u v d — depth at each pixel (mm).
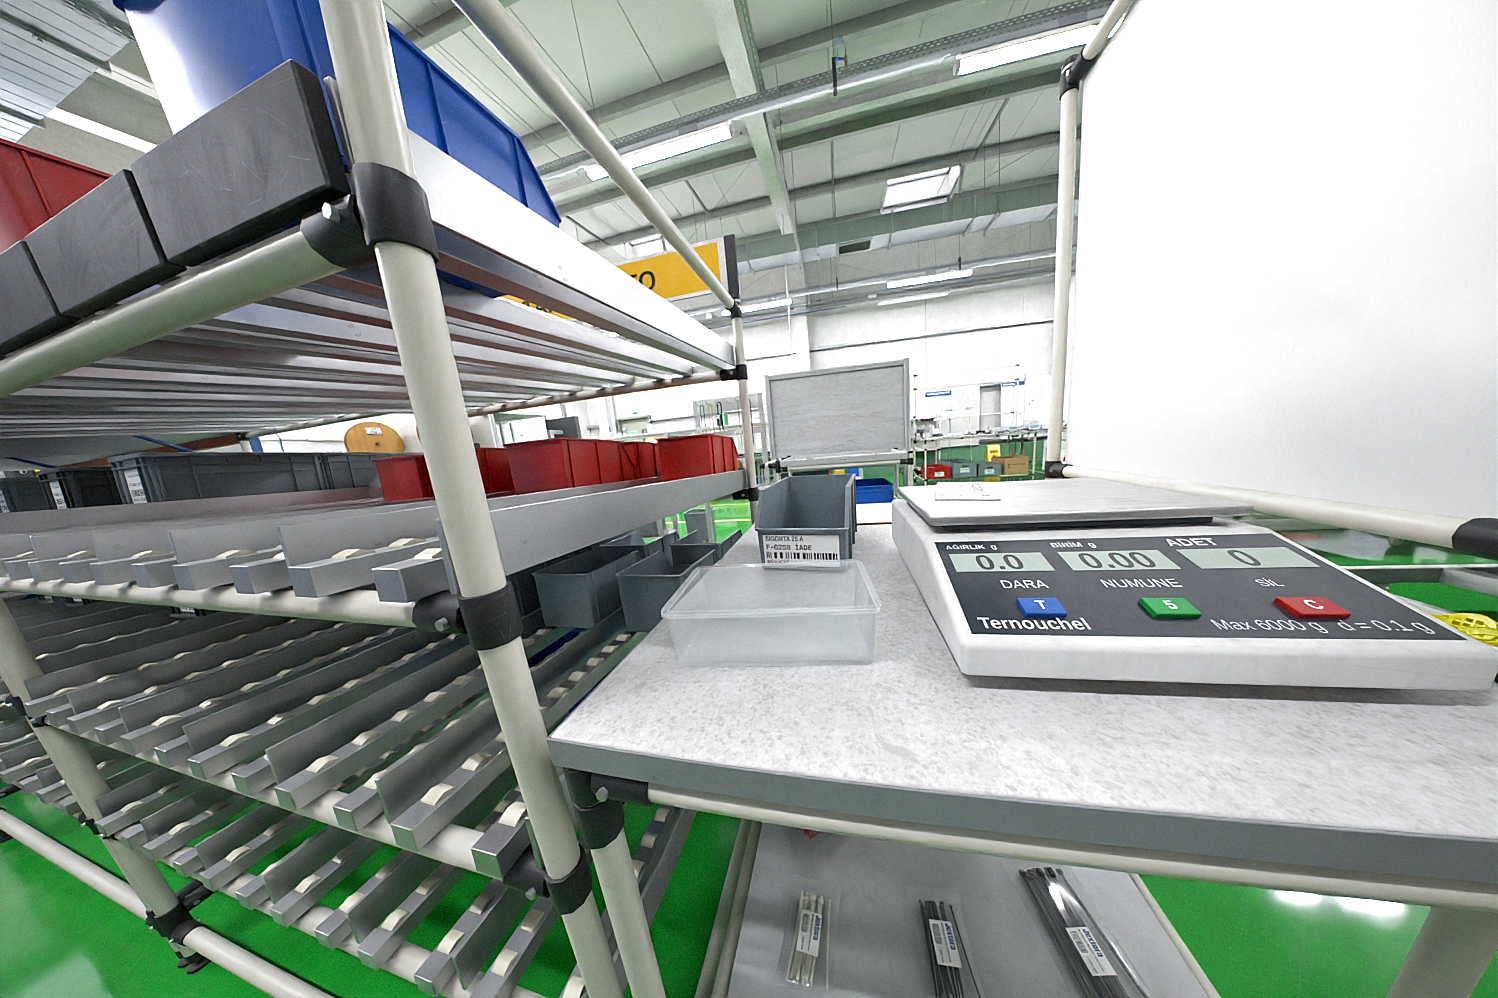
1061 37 2214
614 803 267
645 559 768
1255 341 405
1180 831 160
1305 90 339
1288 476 380
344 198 190
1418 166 273
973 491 466
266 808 589
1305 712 202
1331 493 344
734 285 921
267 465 911
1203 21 429
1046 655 235
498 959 398
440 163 238
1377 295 303
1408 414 289
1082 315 707
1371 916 631
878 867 601
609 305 429
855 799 197
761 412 2848
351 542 324
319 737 417
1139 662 223
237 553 335
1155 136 513
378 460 741
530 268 316
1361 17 295
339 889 843
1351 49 304
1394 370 296
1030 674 241
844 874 596
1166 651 219
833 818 208
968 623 261
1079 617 249
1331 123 323
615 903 275
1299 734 189
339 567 276
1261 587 244
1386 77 285
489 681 248
